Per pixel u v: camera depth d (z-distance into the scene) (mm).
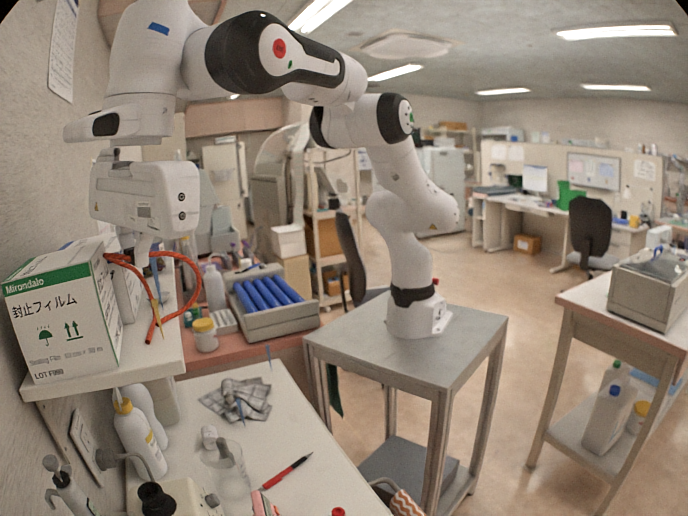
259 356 1116
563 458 1449
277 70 357
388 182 873
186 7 320
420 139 5265
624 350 1016
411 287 1003
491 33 2938
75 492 222
